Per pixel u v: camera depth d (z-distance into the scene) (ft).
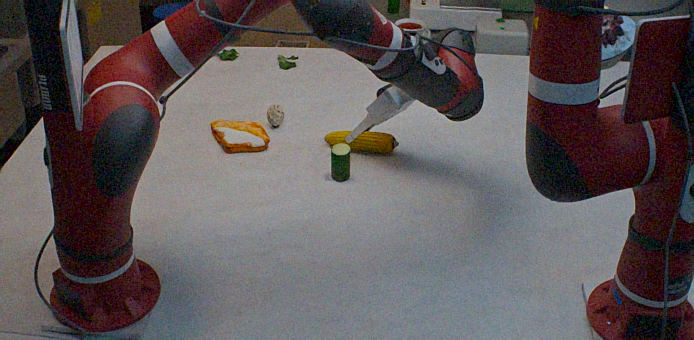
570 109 3.616
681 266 3.985
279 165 5.959
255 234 5.213
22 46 8.640
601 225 5.307
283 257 5.006
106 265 4.241
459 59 4.939
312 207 5.486
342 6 4.069
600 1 3.427
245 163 5.982
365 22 4.180
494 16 8.717
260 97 6.936
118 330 4.333
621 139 3.790
